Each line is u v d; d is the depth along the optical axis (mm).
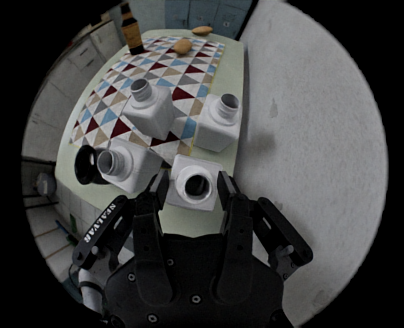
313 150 72
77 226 616
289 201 93
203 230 200
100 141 173
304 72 66
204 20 400
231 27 449
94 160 93
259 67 204
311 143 75
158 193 75
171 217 192
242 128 282
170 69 216
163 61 215
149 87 91
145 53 207
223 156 219
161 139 192
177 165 111
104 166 82
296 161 96
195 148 211
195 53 236
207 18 370
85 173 87
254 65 238
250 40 280
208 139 159
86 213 691
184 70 222
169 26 462
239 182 233
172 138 204
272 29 93
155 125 130
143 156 108
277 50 110
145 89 88
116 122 183
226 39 284
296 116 98
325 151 57
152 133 168
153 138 197
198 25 473
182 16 338
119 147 95
